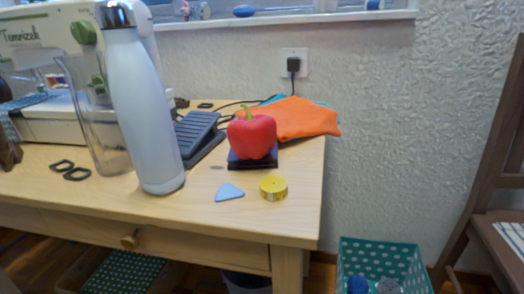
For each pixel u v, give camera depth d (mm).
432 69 667
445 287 975
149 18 491
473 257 926
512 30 588
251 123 395
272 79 780
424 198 855
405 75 689
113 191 411
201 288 1036
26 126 570
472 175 779
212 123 506
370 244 923
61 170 469
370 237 991
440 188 824
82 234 475
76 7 433
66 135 553
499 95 659
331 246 1061
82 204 385
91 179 446
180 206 369
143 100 321
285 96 733
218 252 403
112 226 438
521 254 573
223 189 392
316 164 448
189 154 447
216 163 471
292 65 714
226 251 397
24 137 590
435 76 673
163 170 370
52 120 544
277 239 319
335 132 582
